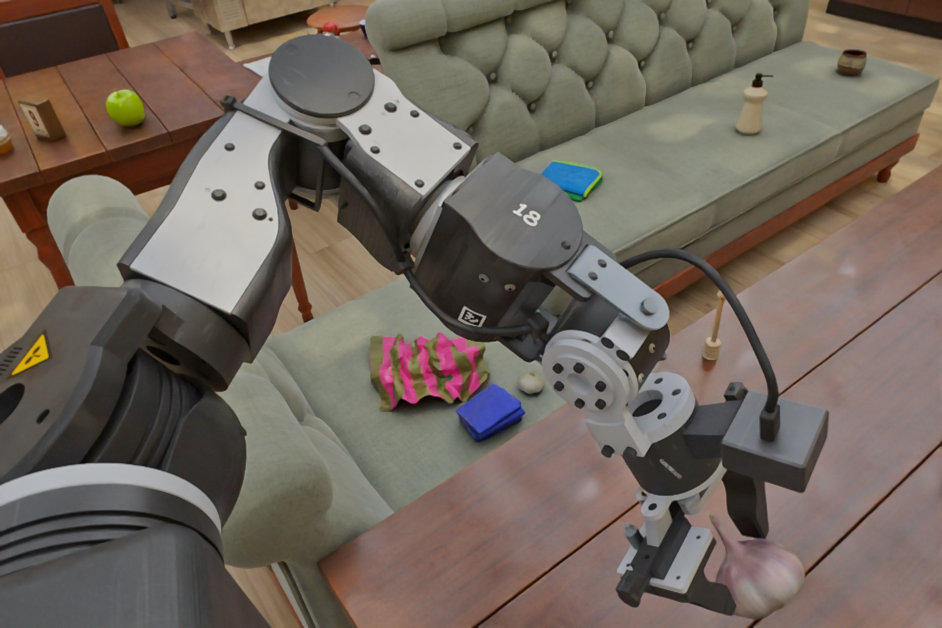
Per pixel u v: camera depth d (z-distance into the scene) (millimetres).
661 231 1770
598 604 672
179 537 193
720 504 747
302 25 4556
